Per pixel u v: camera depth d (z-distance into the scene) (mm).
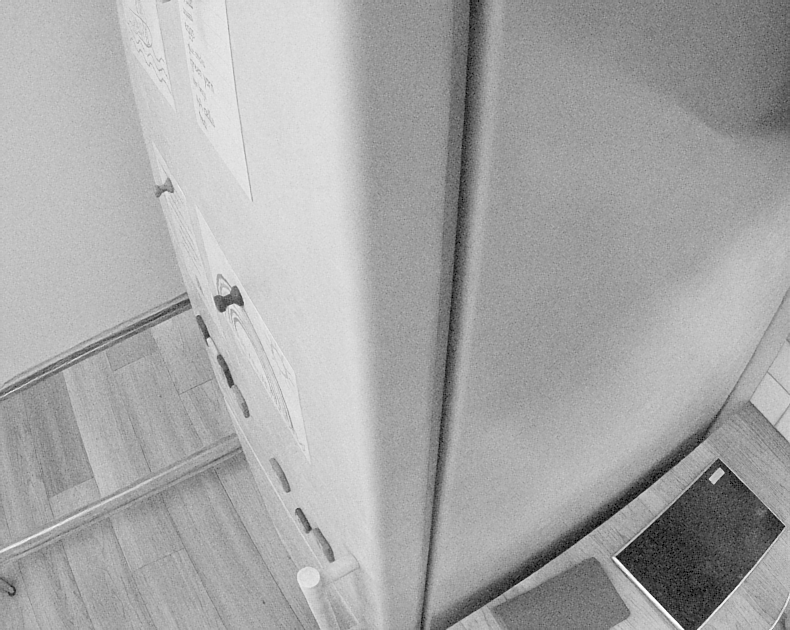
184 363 2141
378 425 358
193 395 2052
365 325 295
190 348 2185
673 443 889
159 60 471
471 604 830
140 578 1611
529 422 480
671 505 815
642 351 529
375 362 316
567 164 298
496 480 525
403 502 447
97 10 772
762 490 826
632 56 271
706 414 912
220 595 1598
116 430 1948
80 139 897
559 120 274
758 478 841
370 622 752
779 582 721
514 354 392
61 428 1941
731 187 429
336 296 294
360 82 206
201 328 910
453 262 319
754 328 759
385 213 253
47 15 724
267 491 1236
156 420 1982
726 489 825
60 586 1559
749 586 724
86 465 1852
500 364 390
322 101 218
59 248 995
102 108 888
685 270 472
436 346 342
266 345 509
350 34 192
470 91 250
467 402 399
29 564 1591
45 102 816
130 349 2179
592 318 424
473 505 536
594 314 422
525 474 559
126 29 600
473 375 380
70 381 2075
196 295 867
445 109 236
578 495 734
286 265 351
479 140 261
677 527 791
